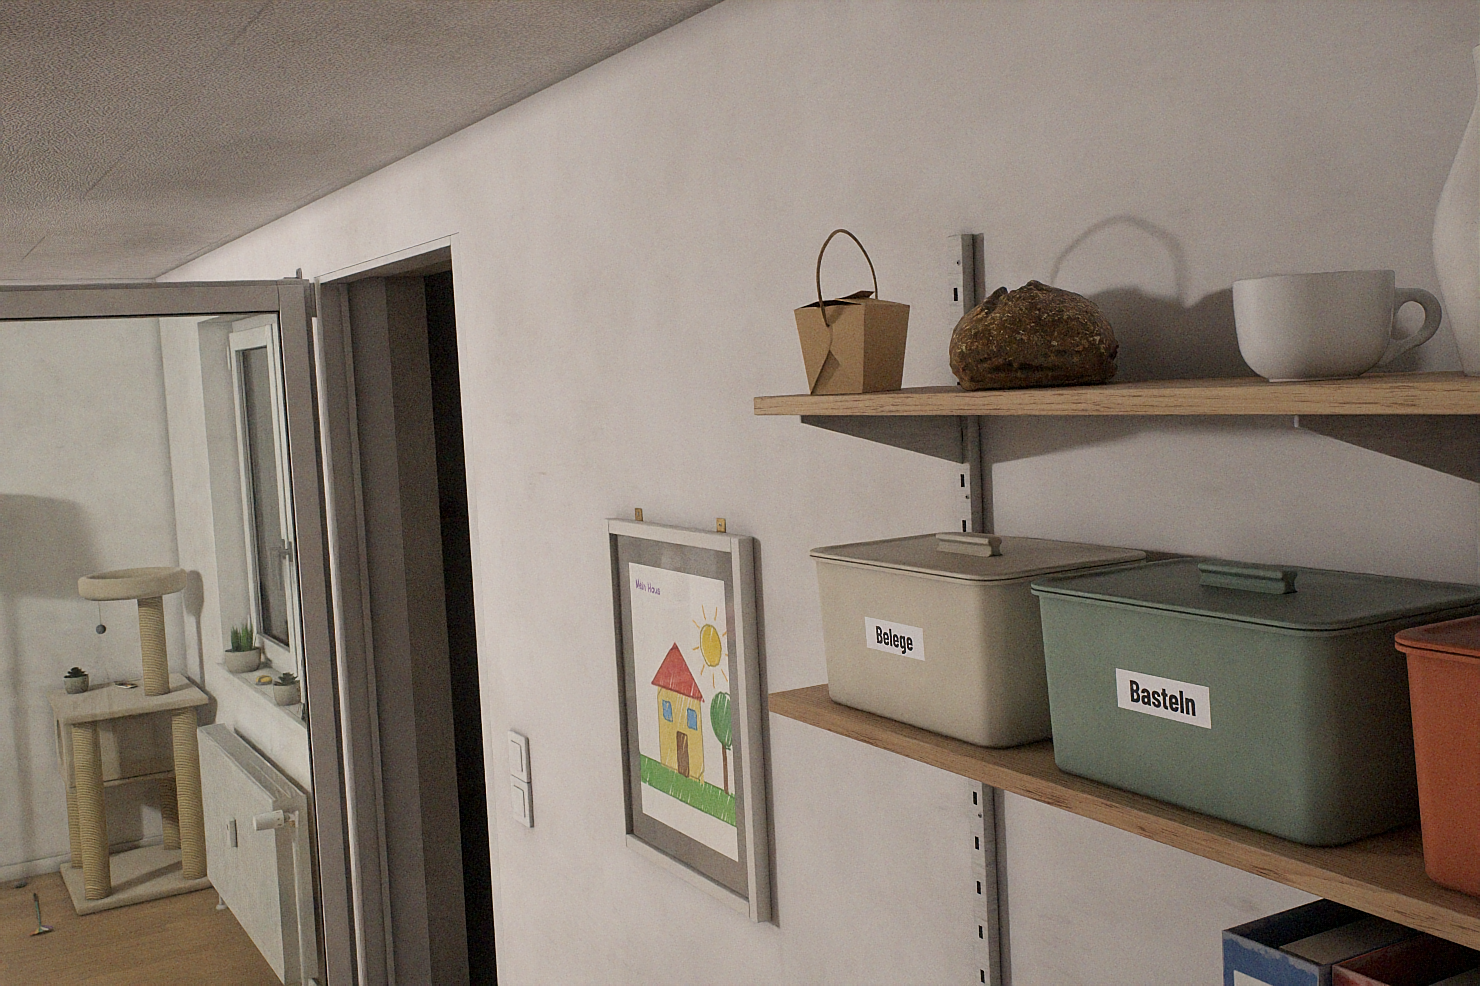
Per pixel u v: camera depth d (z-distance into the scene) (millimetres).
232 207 3882
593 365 2435
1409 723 1014
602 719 2522
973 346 1248
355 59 2221
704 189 2066
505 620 2888
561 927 2763
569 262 2484
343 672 3984
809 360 1464
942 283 1625
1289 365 1019
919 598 1332
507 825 2973
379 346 4007
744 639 2029
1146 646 1095
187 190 3530
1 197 3512
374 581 4028
